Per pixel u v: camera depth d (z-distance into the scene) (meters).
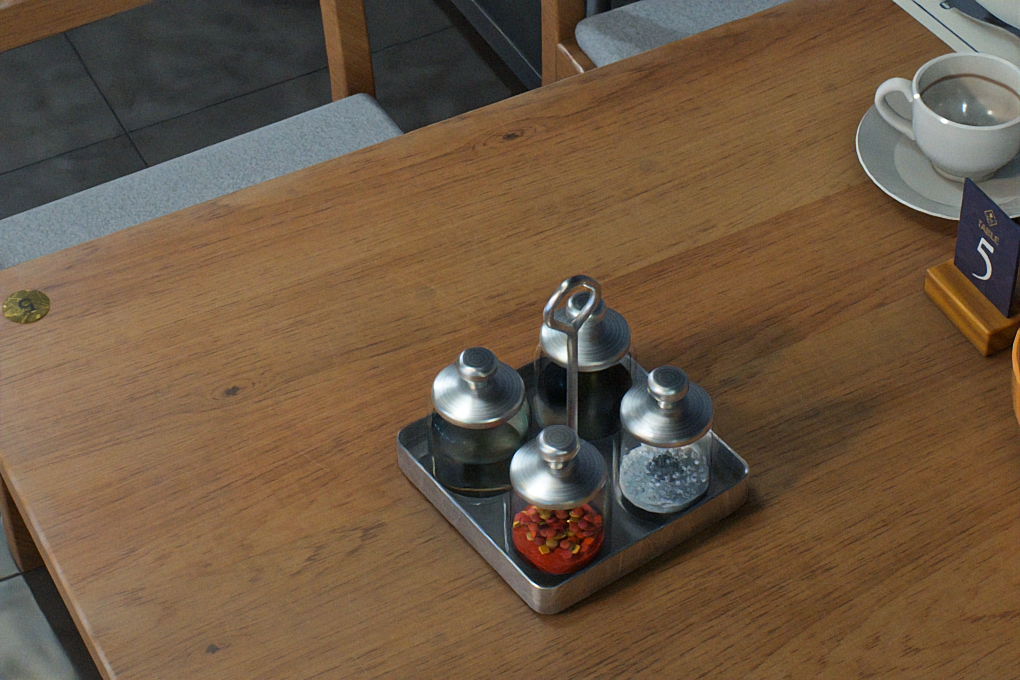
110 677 1.323
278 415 1.484
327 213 1.635
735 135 1.684
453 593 1.362
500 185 1.652
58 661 2.247
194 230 1.626
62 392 1.505
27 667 2.241
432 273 1.583
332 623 1.348
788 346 1.513
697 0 2.284
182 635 1.344
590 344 1.412
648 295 1.557
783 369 1.497
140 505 1.426
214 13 3.083
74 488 1.439
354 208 1.639
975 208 1.490
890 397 1.472
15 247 2.038
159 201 2.080
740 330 1.527
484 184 1.653
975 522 1.384
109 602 1.365
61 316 1.562
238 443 1.465
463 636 1.336
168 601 1.364
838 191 1.631
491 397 1.380
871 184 1.635
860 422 1.456
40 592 2.318
